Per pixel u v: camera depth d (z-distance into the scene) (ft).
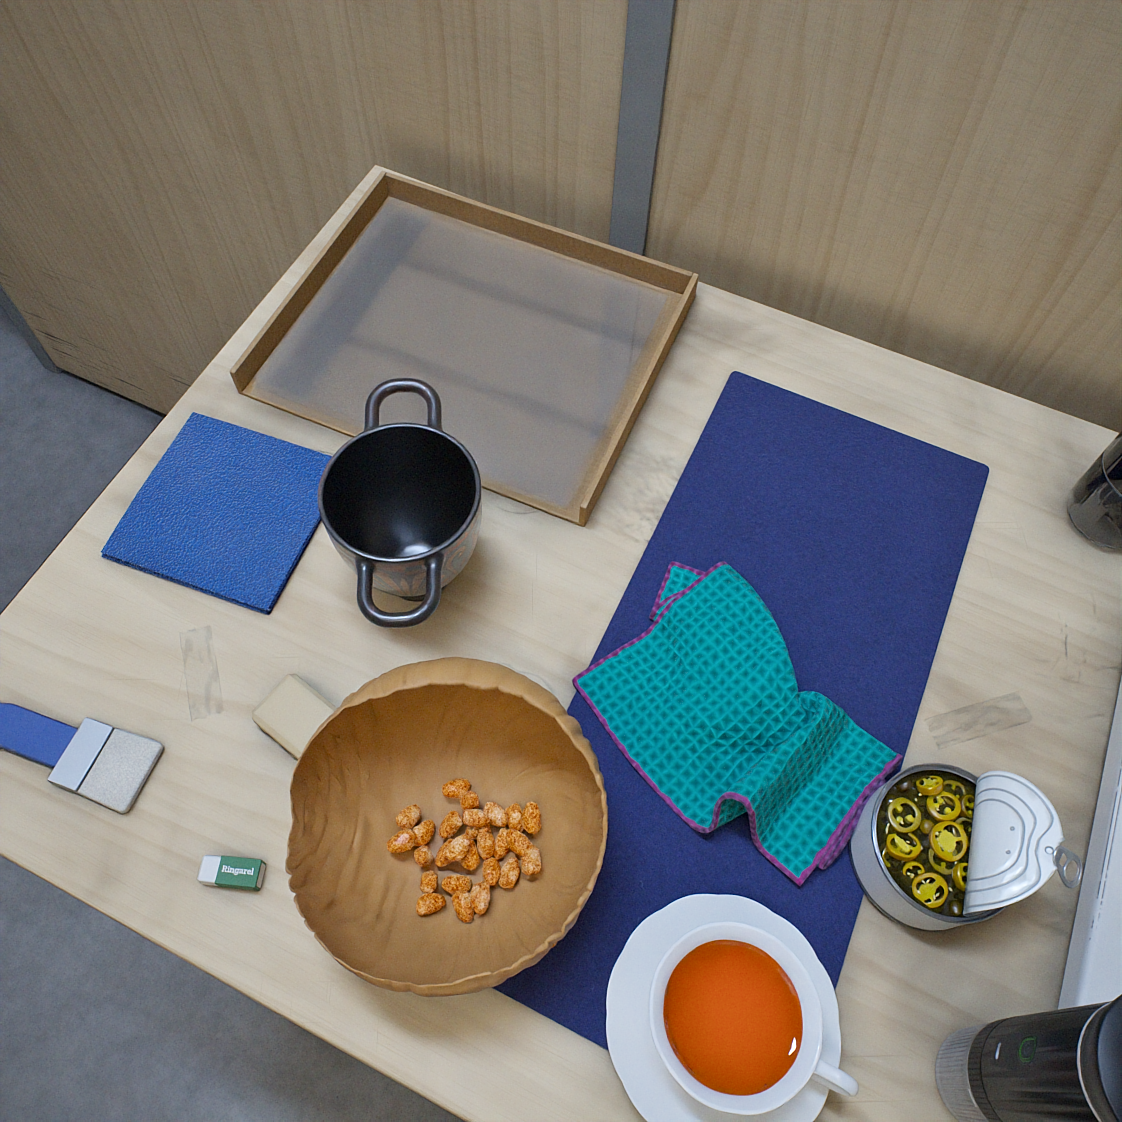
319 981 2.021
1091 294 2.580
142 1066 4.421
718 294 2.985
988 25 2.162
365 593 2.042
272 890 2.108
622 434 2.608
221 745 2.262
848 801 2.144
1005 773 2.030
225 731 2.279
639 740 2.252
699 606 2.351
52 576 2.468
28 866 2.123
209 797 2.203
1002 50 2.191
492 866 2.059
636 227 3.088
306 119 3.385
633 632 2.410
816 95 2.476
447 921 2.032
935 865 2.021
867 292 2.904
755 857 2.150
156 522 2.513
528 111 2.926
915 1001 2.025
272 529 2.515
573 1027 1.978
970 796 2.083
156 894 2.099
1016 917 2.111
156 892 2.101
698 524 2.567
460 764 2.189
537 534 2.556
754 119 2.609
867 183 2.612
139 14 3.337
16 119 4.193
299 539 2.504
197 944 2.052
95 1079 4.392
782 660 2.224
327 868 1.974
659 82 2.633
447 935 2.001
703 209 2.928
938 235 2.643
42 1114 4.322
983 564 2.539
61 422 6.158
